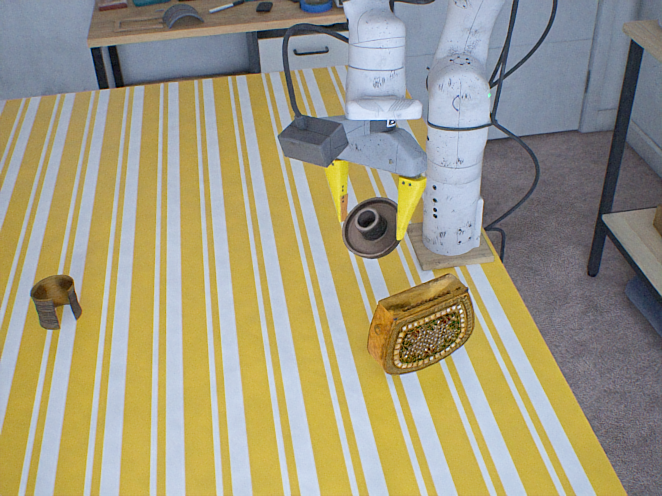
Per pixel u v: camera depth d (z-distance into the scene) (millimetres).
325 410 1104
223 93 1916
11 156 1706
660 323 2425
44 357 1206
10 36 2857
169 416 1104
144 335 1239
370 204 1101
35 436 1082
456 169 1254
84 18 2866
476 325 1232
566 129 3502
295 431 1076
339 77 1966
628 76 2272
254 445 1059
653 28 2176
